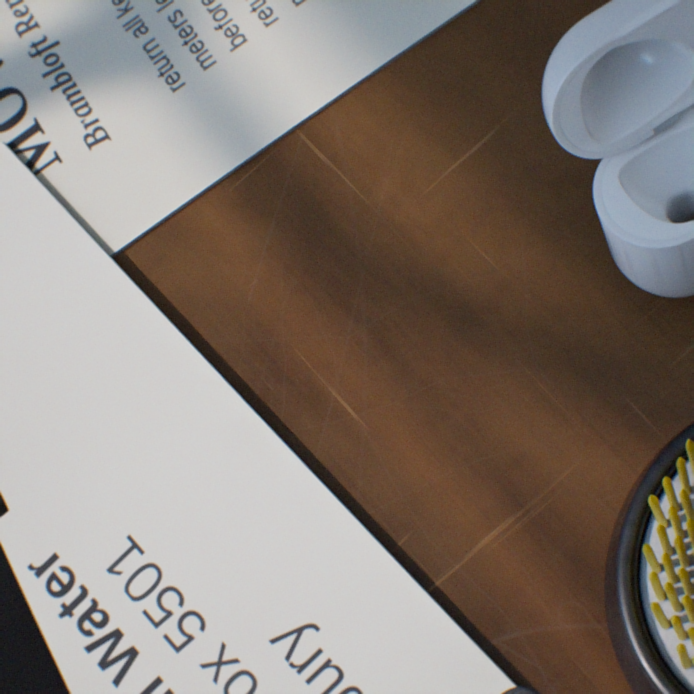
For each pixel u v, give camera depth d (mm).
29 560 309
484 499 294
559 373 298
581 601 284
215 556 300
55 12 348
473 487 295
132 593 302
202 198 327
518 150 313
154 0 343
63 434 315
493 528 292
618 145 270
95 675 299
